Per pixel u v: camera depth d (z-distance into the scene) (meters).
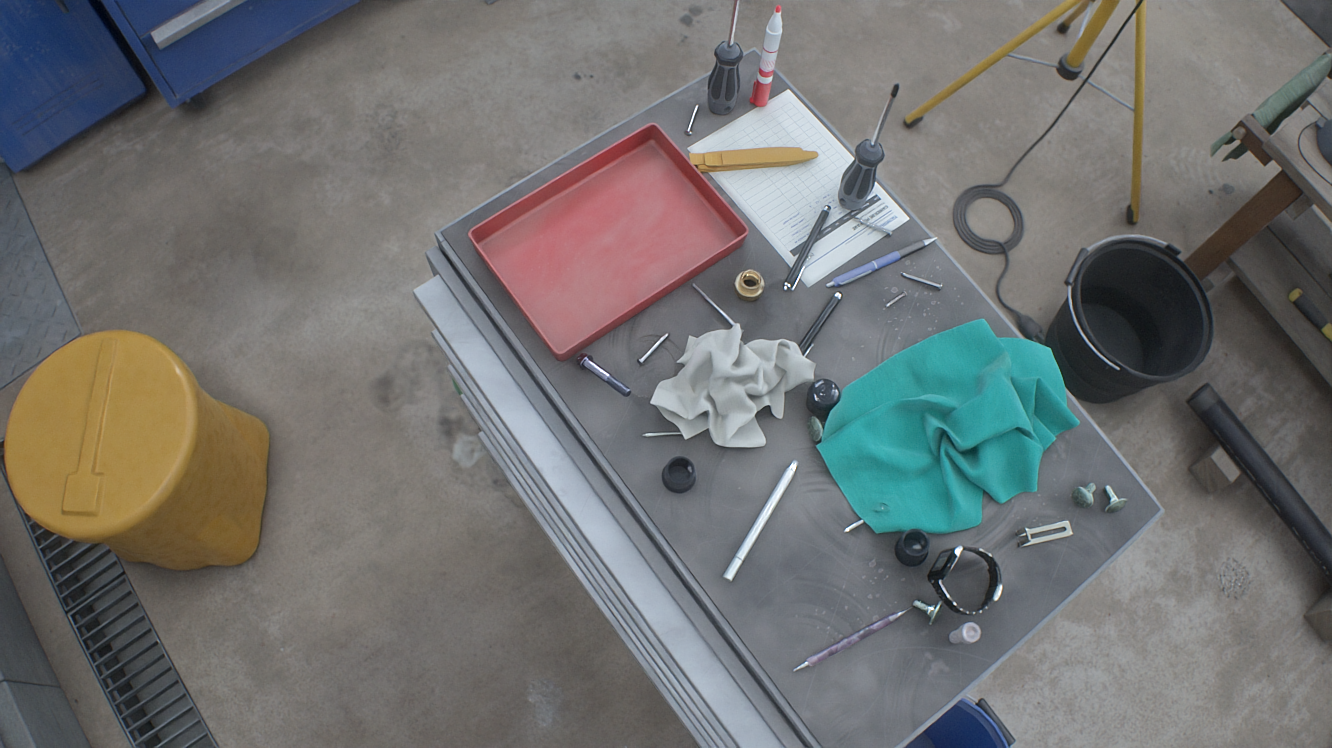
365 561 1.760
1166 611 1.747
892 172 2.068
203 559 1.691
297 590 1.738
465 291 1.006
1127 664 1.712
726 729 0.869
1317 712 1.675
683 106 1.063
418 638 1.714
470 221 1.008
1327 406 1.901
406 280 1.957
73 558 1.751
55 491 1.387
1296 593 1.759
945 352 0.956
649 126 1.020
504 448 1.188
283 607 1.726
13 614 1.643
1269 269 1.844
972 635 0.832
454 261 0.997
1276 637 1.728
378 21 2.191
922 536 0.873
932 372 0.949
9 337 1.901
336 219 2.004
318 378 1.881
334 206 2.015
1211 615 1.744
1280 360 1.936
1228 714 1.677
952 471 0.907
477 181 2.039
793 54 2.173
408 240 1.988
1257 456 1.736
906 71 2.166
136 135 2.078
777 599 0.880
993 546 0.900
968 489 0.914
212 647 1.696
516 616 1.732
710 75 1.013
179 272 1.957
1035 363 0.963
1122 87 2.176
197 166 2.049
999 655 0.864
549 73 2.140
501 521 1.792
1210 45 2.239
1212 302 1.980
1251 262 1.848
